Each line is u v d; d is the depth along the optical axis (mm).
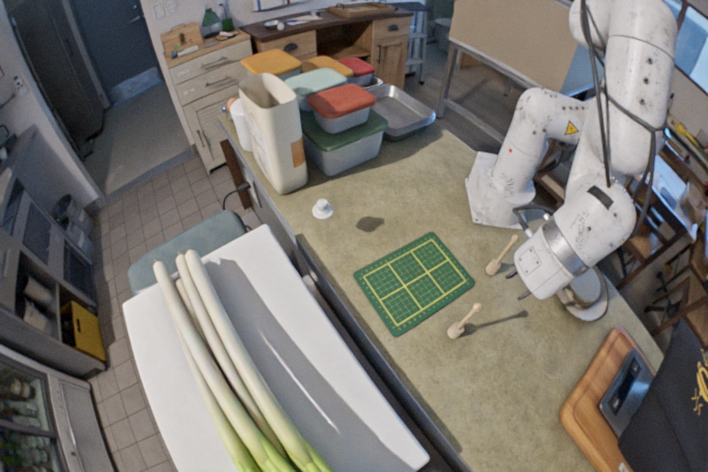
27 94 982
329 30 2088
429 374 419
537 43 1344
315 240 554
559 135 396
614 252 1718
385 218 583
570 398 360
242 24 1686
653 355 389
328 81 609
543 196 2006
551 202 1974
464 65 3231
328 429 329
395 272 514
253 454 251
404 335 455
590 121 236
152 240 1760
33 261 934
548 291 300
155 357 368
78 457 739
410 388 408
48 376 856
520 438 350
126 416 1130
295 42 1642
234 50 1510
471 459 340
